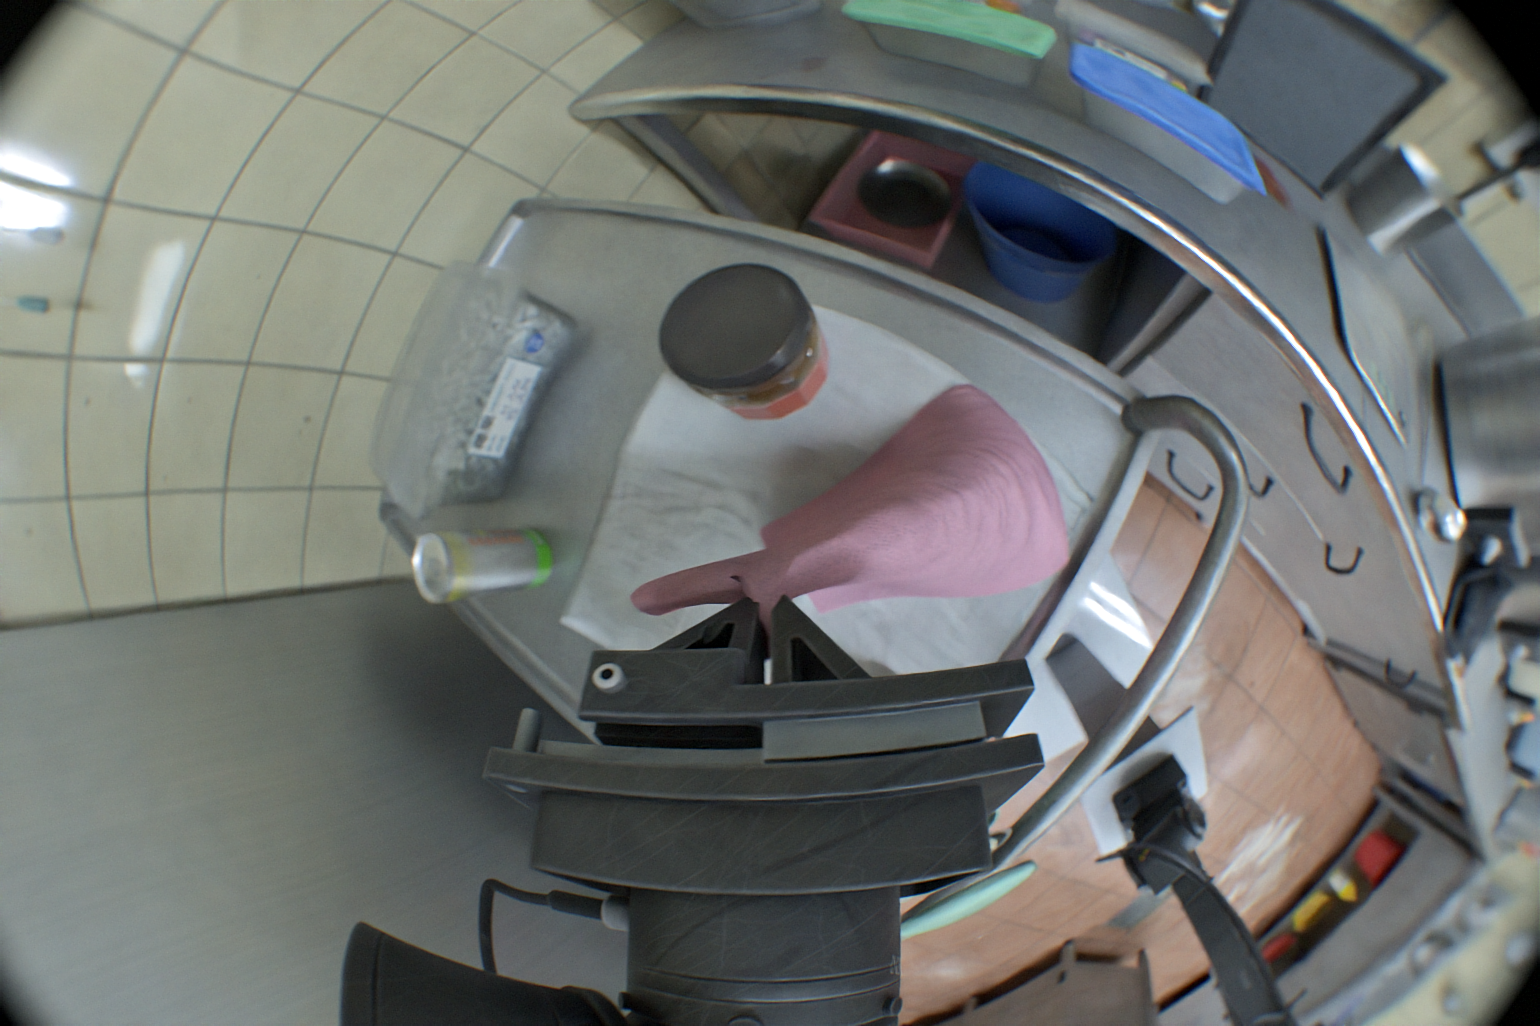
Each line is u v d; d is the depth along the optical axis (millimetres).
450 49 150
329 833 215
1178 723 375
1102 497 264
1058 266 584
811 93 267
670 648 115
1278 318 144
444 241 407
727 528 347
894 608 316
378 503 544
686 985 53
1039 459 243
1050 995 615
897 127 269
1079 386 264
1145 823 319
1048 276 641
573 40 263
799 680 148
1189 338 304
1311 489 256
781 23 262
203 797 99
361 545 544
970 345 289
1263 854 512
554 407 406
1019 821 215
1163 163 160
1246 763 692
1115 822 398
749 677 106
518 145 378
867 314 312
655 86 320
